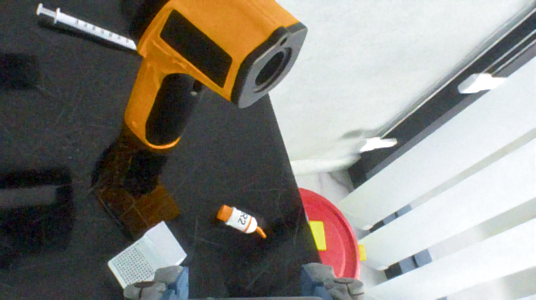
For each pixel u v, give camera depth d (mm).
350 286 193
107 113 416
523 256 1005
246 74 274
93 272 359
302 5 808
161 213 394
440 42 1039
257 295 393
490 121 1015
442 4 913
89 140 400
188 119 389
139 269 345
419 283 1221
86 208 376
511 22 1042
